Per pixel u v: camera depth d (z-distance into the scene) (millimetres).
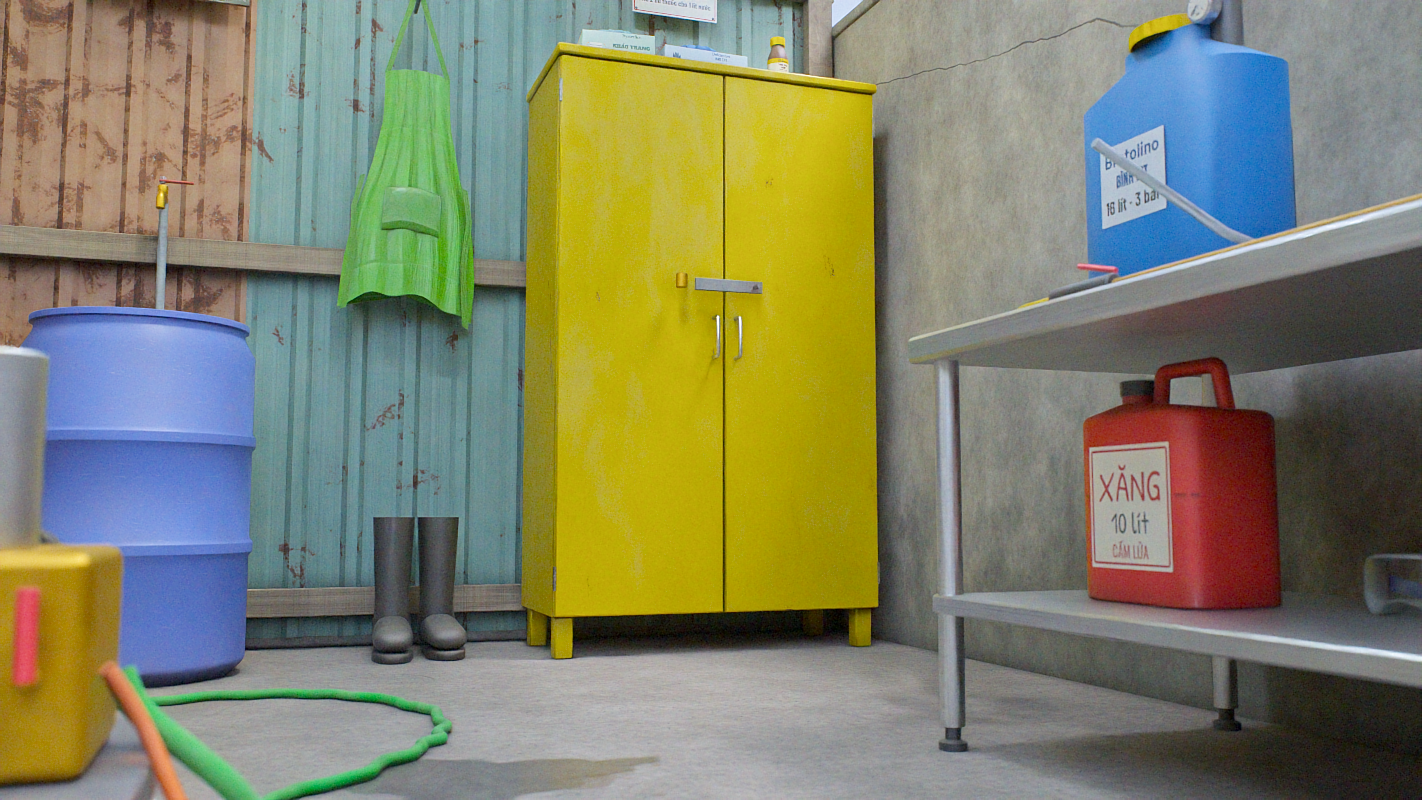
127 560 2374
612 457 2915
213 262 3042
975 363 1862
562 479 2868
